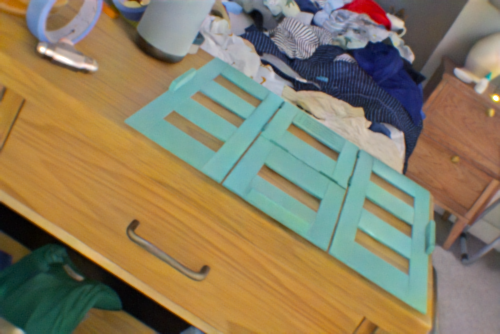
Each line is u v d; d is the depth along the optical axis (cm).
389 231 103.0
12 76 89.4
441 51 340.2
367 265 90.8
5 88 93.3
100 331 136.7
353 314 91.5
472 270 323.3
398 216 109.7
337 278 88.3
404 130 211.4
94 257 97.2
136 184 92.5
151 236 94.1
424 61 332.9
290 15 246.2
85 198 94.5
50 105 89.5
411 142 217.5
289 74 200.3
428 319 89.0
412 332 88.4
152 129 91.1
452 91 304.8
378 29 243.6
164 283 95.7
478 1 330.8
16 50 91.2
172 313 148.7
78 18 99.9
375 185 115.0
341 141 123.6
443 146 312.1
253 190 88.5
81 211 95.2
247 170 95.5
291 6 246.5
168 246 94.0
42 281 122.0
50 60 92.7
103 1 118.6
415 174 318.7
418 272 96.8
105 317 140.5
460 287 301.8
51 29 101.8
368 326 92.0
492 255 351.4
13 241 144.7
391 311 88.1
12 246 143.4
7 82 89.8
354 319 91.7
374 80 207.4
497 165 310.5
